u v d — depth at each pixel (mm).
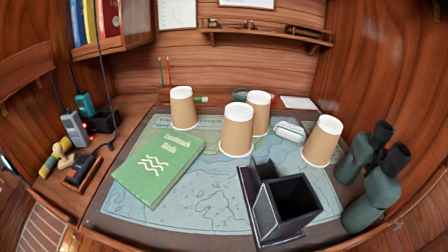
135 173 290
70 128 319
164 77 665
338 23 400
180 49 595
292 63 609
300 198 206
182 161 328
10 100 142
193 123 467
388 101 241
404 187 162
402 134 195
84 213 208
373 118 297
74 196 230
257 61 615
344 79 421
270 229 168
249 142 367
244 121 327
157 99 638
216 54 606
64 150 316
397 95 210
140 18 416
